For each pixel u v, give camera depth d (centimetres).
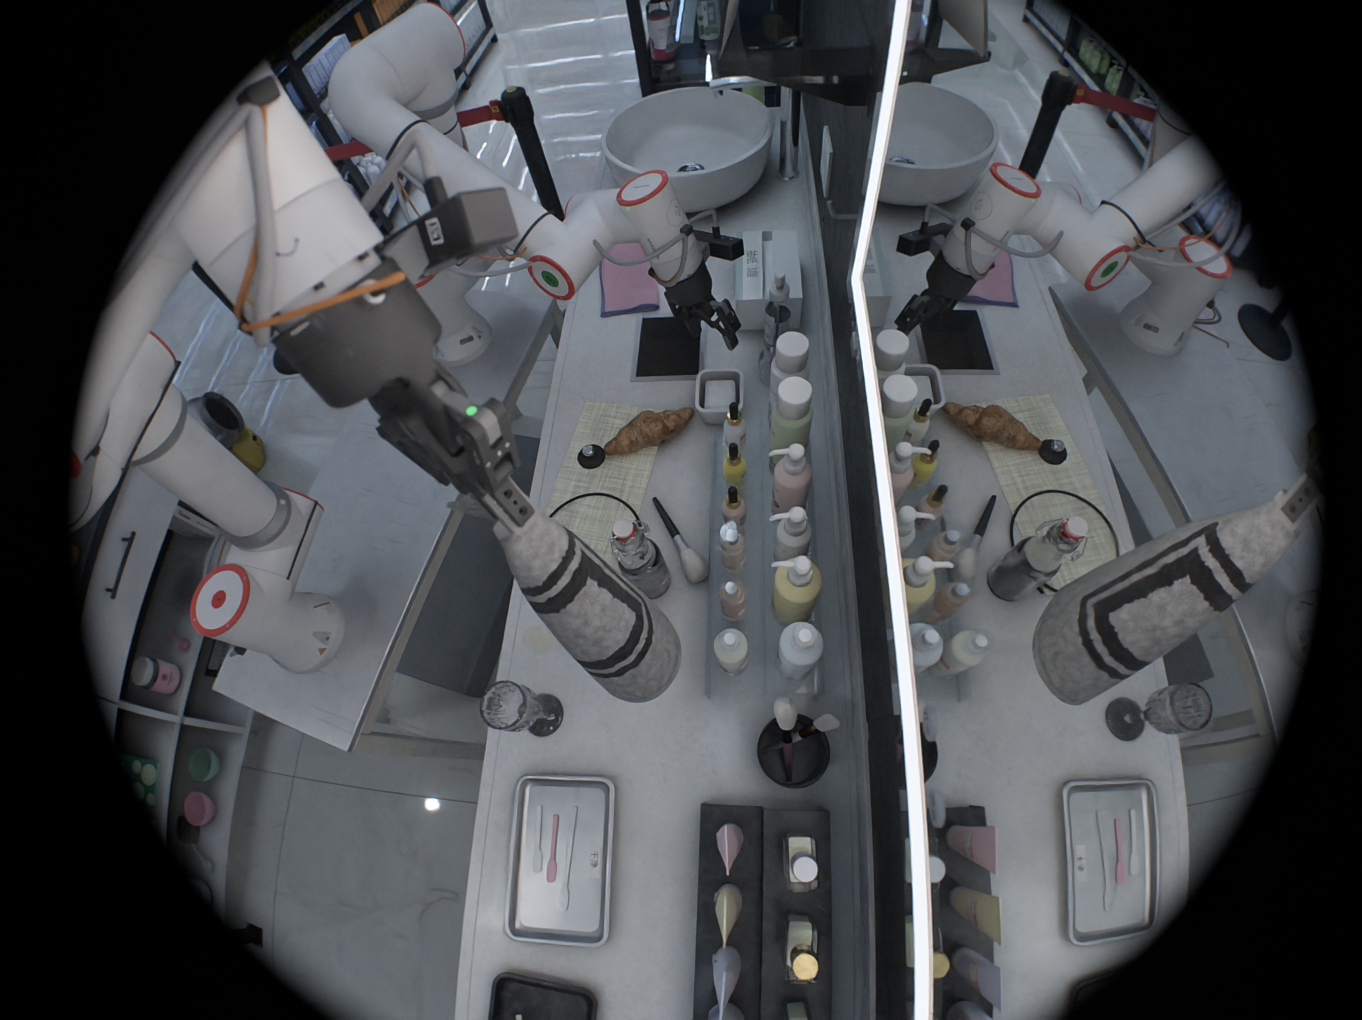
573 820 68.5
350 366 24.7
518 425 175.9
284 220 20.7
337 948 132.2
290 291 22.0
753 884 60.3
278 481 204.1
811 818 59.0
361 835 146.1
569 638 47.7
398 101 69.9
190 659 129.8
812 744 70.1
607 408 96.7
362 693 88.1
